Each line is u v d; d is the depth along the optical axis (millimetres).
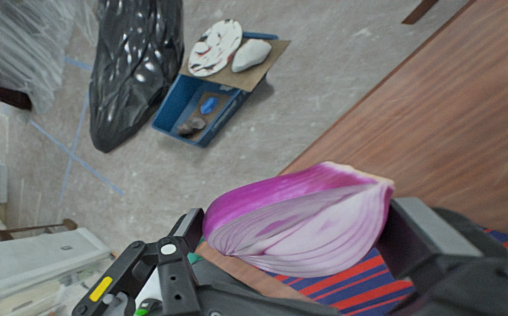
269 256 90
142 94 957
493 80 179
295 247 79
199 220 105
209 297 55
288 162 824
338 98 690
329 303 298
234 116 906
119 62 881
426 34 554
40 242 1521
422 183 219
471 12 178
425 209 53
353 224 62
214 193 1059
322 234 70
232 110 854
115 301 70
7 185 3218
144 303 554
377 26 602
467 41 182
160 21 776
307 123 757
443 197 212
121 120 1114
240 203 73
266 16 753
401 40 582
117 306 72
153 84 917
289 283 326
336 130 250
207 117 975
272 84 793
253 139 882
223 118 861
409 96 210
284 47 620
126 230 1601
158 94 961
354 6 619
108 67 922
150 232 1435
